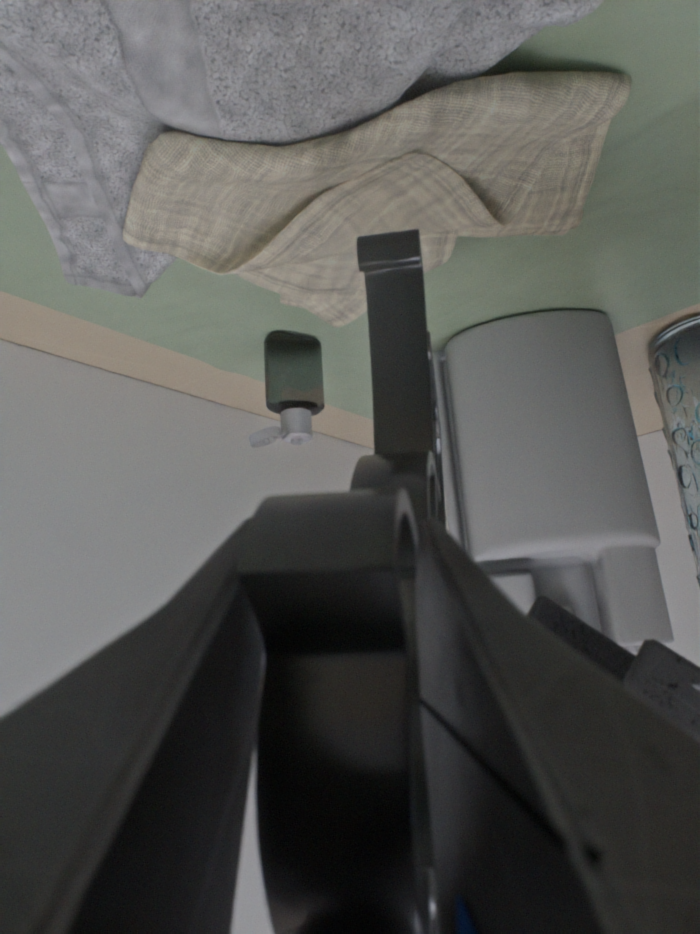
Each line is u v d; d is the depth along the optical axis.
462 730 0.061
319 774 0.066
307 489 0.632
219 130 0.237
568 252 0.389
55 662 0.416
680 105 0.283
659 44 0.257
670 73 0.269
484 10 0.206
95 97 0.242
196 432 0.549
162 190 0.283
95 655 0.054
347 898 0.066
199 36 0.205
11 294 0.393
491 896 0.052
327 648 0.072
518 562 0.438
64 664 0.420
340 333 0.467
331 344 0.482
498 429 0.436
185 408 0.547
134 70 0.209
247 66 0.215
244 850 0.481
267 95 0.224
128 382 0.511
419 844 0.107
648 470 0.732
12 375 0.444
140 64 0.208
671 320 0.482
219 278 0.391
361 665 0.070
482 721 0.054
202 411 0.559
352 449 0.700
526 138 0.273
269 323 0.446
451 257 0.383
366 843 0.065
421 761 0.112
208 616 0.061
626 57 0.262
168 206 0.298
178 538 0.509
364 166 0.260
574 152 0.299
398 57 0.209
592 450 0.417
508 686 0.051
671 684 0.139
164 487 0.511
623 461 0.417
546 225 0.330
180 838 0.050
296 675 0.071
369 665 0.070
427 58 0.211
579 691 0.050
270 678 0.072
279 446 0.618
